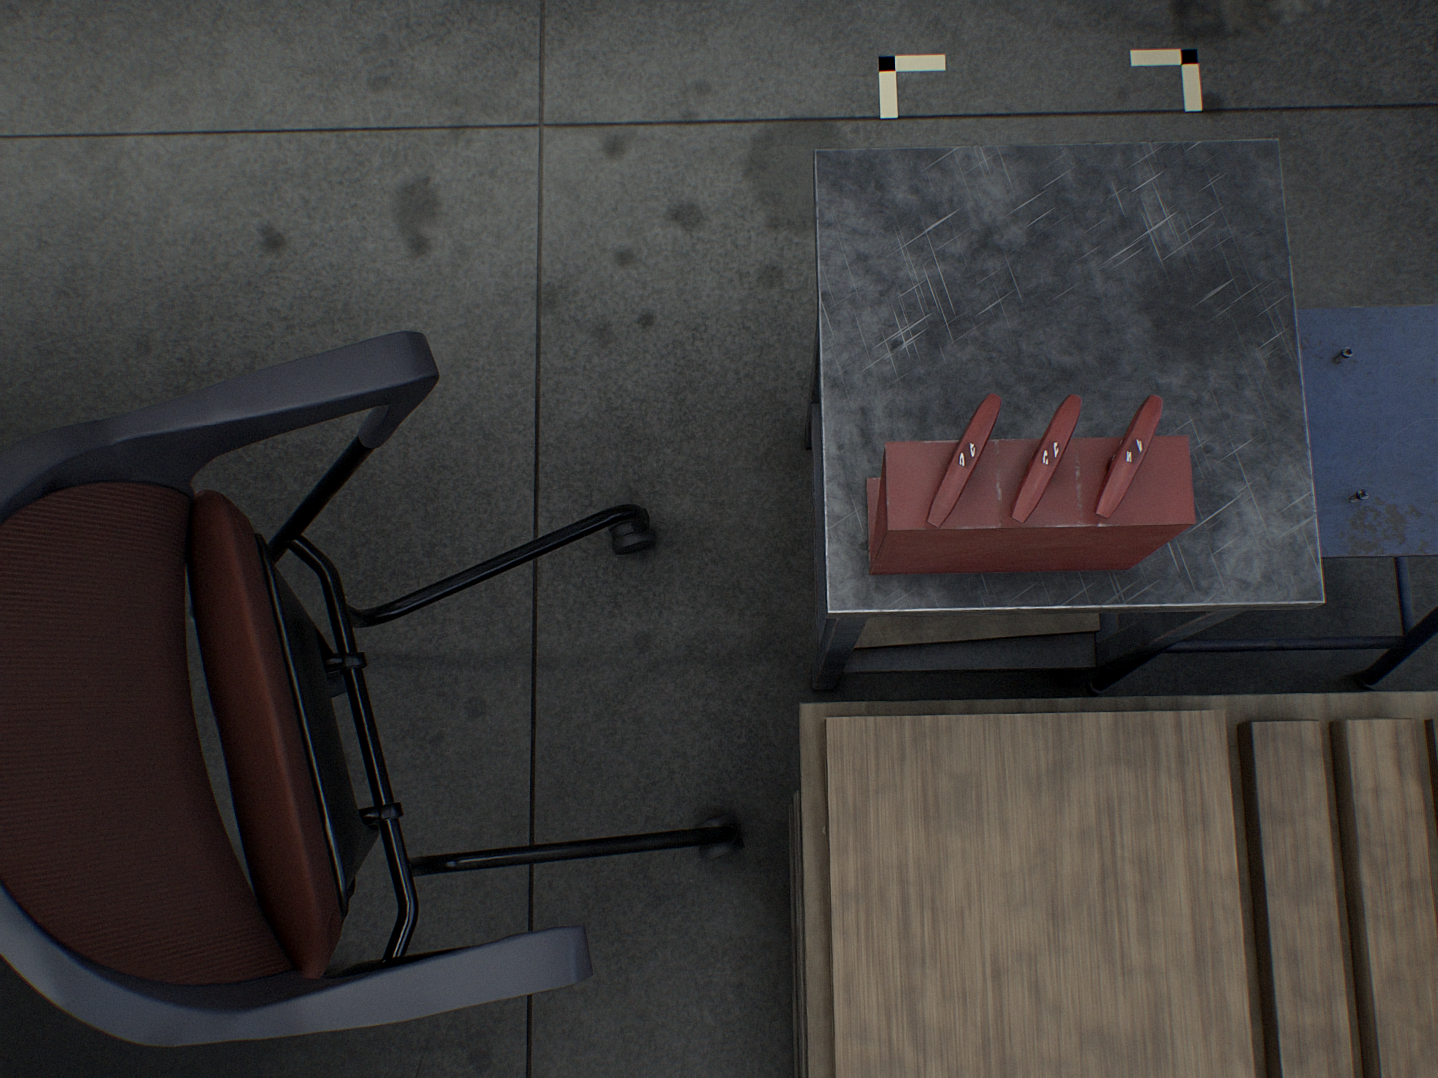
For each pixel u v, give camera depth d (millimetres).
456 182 2044
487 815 1863
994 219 1168
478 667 1902
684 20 2092
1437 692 1433
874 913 1344
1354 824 1368
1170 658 1893
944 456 950
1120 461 905
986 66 2071
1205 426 1130
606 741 1880
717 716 1885
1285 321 1147
